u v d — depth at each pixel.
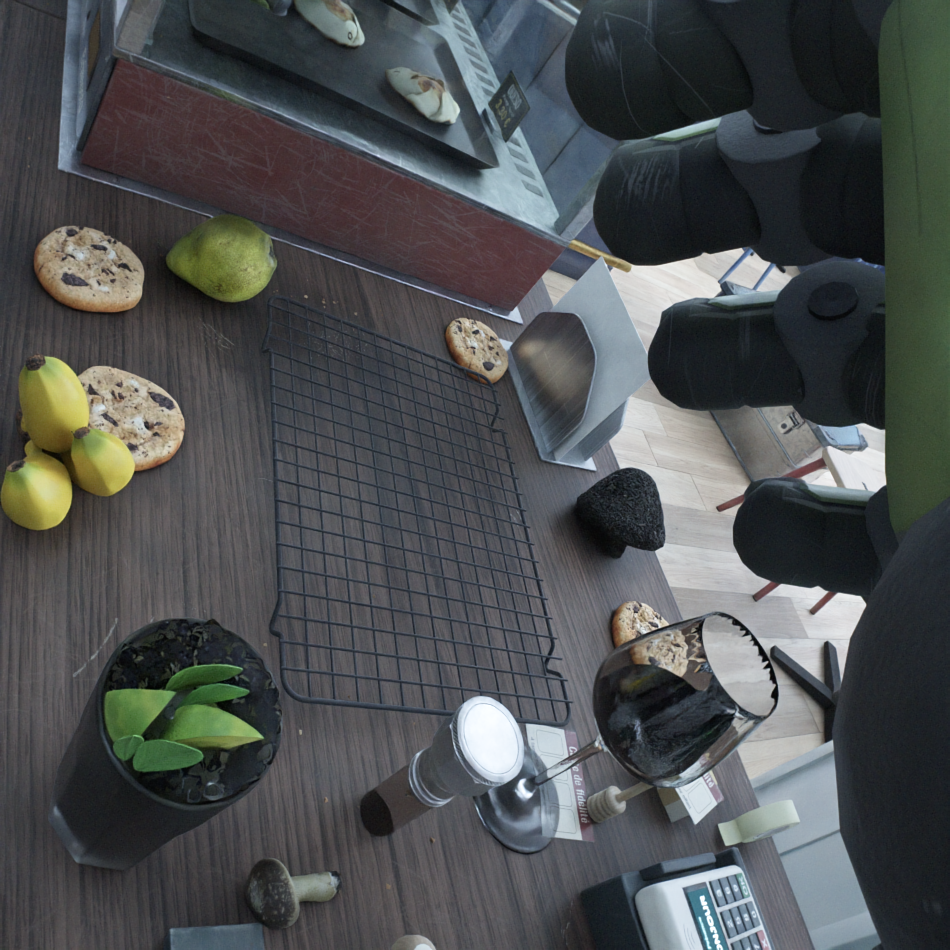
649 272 3.979
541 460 0.887
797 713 2.635
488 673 0.675
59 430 0.484
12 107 0.697
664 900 0.559
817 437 3.156
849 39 0.061
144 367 0.633
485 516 0.750
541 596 0.738
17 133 0.684
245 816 0.494
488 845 0.585
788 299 0.099
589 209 0.921
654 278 3.975
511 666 0.667
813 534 0.101
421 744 0.598
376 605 0.614
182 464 0.605
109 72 0.652
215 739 0.337
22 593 0.484
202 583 0.562
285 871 0.459
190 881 0.454
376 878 0.522
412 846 0.549
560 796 0.649
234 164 0.753
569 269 3.360
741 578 2.890
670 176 0.092
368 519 0.688
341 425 0.731
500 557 0.762
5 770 0.427
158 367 0.642
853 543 0.099
